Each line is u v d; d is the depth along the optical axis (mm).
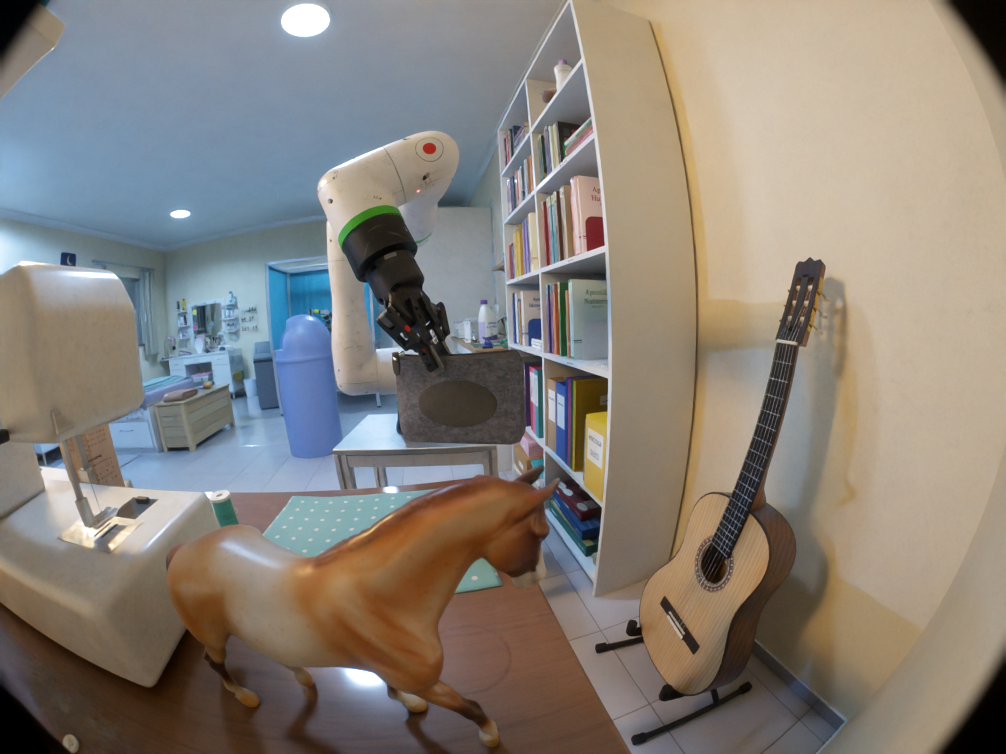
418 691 97
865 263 406
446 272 3464
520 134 1473
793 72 406
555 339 1346
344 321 889
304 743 97
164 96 1122
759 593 454
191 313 4367
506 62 1757
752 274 725
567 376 1470
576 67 816
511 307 1925
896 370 363
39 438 75
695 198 874
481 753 108
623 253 866
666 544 1073
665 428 981
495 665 170
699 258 912
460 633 198
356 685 147
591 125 860
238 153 2272
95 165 1288
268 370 3807
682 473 1030
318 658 90
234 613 86
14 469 98
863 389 443
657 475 1004
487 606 225
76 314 103
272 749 86
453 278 3489
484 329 2316
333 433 2481
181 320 4290
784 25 352
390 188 459
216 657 95
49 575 65
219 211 3454
